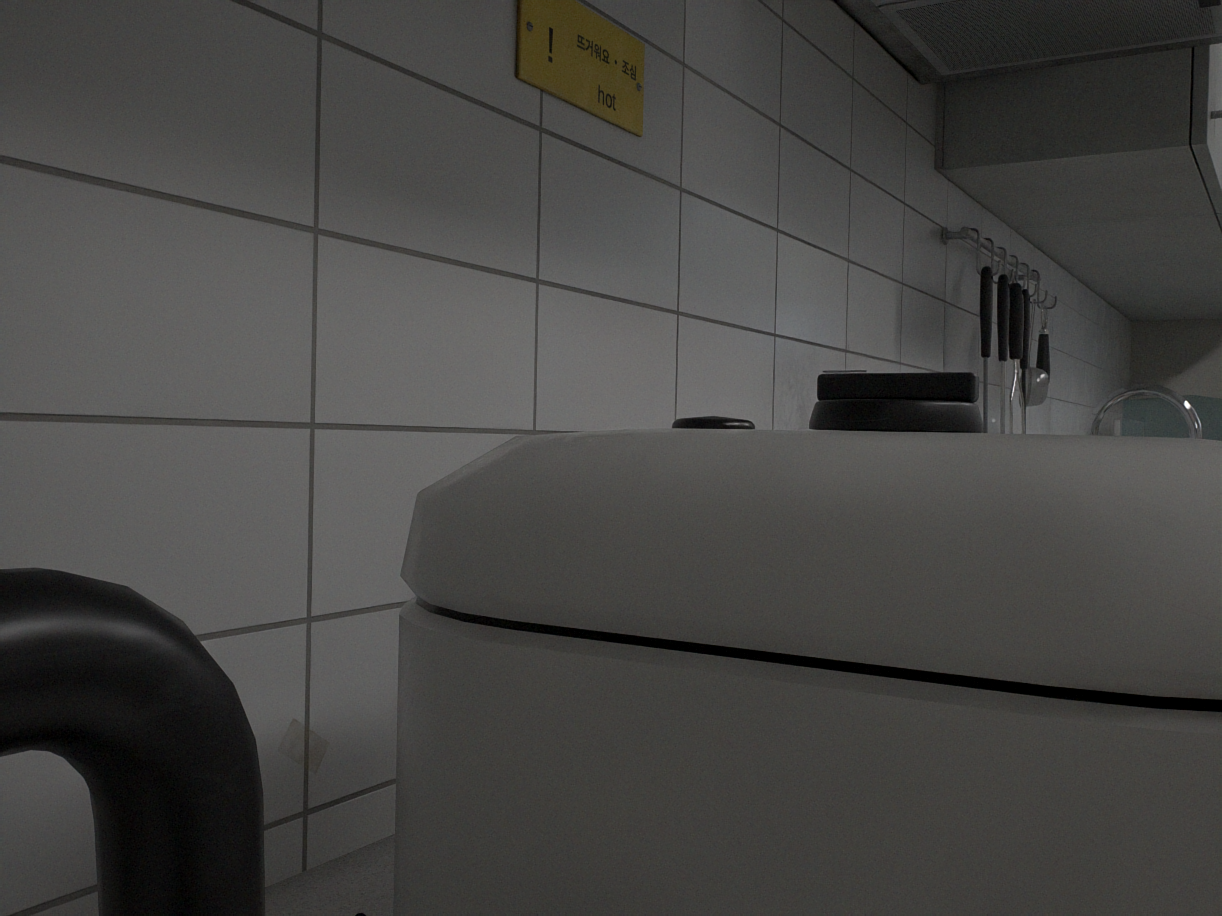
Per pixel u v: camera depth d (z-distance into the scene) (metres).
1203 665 0.271
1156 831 0.273
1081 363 2.615
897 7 1.226
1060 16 1.240
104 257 0.491
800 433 0.378
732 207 1.020
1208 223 1.887
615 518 0.350
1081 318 2.599
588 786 0.351
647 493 0.352
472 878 0.375
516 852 0.365
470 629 0.380
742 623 0.325
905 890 0.301
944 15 1.245
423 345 0.669
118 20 0.493
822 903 0.313
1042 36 1.302
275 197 0.571
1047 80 1.495
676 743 0.336
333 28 0.601
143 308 0.508
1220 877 0.271
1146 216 1.842
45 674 0.142
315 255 0.595
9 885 0.462
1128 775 0.276
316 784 0.605
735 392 1.036
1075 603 0.282
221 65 0.540
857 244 1.304
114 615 0.153
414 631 0.401
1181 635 0.273
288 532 0.584
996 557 0.293
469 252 0.703
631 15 0.862
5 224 0.453
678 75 0.927
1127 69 1.447
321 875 0.594
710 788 0.330
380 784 0.648
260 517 0.568
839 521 0.315
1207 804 0.271
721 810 0.328
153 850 0.163
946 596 0.298
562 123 0.786
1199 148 1.426
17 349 0.459
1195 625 0.273
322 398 0.602
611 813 0.347
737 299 1.035
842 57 1.246
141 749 0.158
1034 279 1.954
